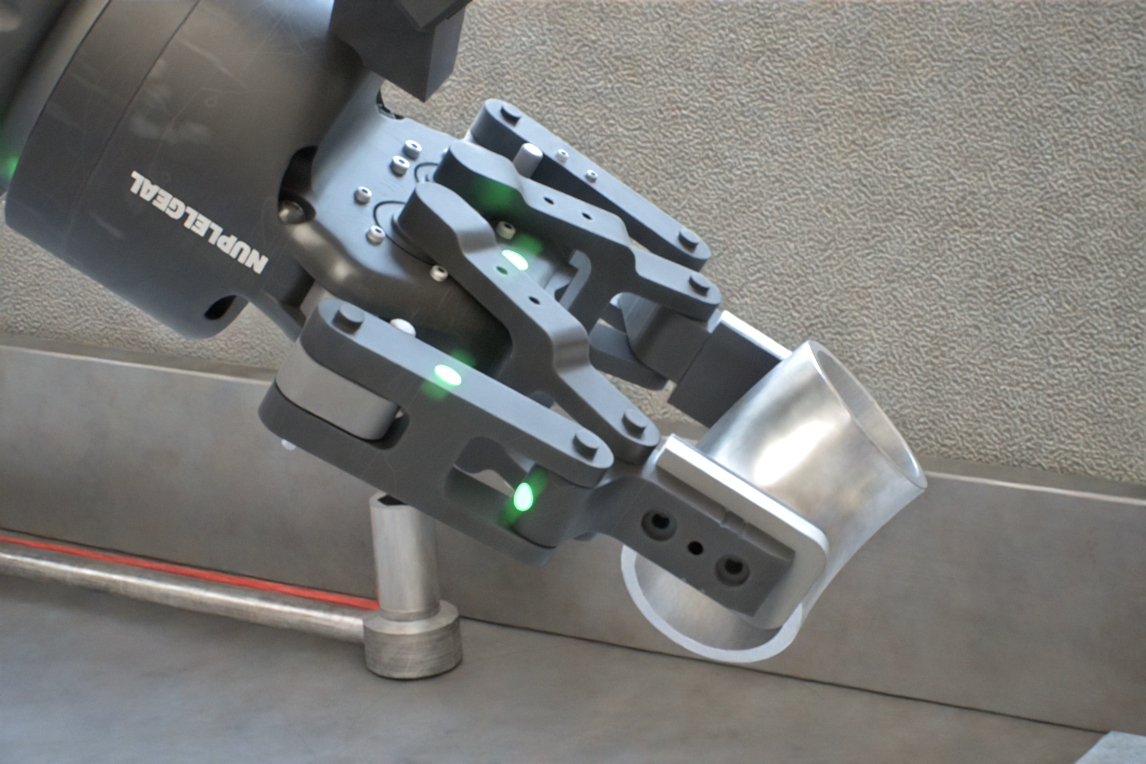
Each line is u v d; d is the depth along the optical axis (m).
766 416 0.517
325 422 0.465
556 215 0.531
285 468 1.099
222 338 1.135
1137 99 0.883
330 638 1.057
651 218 0.569
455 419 0.463
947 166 0.929
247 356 1.130
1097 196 0.901
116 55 0.484
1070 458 0.935
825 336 0.975
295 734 0.968
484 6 1.015
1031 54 0.900
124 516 1.158
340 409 0.464
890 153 0.939
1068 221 0.910
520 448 0.465
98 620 1.089
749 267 0.984
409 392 0.461
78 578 1.104
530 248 0.527
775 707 0.967
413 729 0.967
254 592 1.111
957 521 0.934
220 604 1.065
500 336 0.500
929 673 0.958
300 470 1.094
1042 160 0.908
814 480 0.510
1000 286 0.931
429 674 1.010
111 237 0.496
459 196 0.524
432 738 0.958
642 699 0.981
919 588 0.950
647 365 0.556
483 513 0.474
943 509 0.936
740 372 0.550
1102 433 0.925
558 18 0.999
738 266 0.987
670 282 0.547
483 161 0.528
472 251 0.498
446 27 0.500
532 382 0.490
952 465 0.940
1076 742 0.922
